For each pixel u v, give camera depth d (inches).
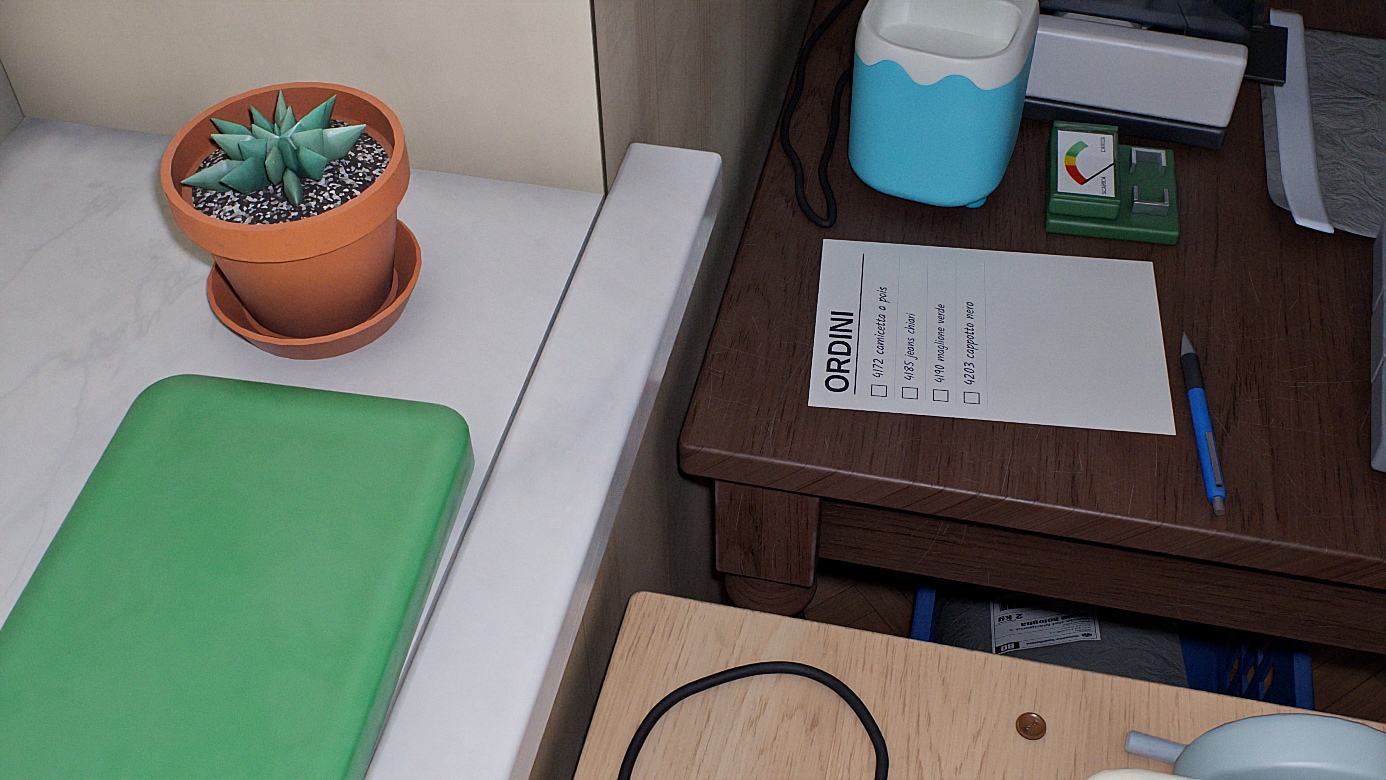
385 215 21.31
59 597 18.98
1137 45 38.18
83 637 18.57
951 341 35.09
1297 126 40.42
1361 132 40.23
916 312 35.79
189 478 20.34
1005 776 27.32
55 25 25.44
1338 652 62.95
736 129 37.76
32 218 25.22
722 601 50.13
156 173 26.00
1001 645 58.40
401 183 21.55
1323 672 62.27
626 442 21.79
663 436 34.31
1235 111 41.14
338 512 19.89
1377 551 30.68
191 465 20.51
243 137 21.26
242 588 19.06
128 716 17.78
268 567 19.28
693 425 33.42
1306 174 38.94
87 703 17.91
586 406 22.00
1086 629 57.47
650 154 26.12
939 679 28.77
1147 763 27.44
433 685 18.75
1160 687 28.55
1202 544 31.43
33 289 23.98
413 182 25.70
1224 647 61.55
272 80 25.23
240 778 17.19
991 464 32.49
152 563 19.35
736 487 34.76
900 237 37.71
